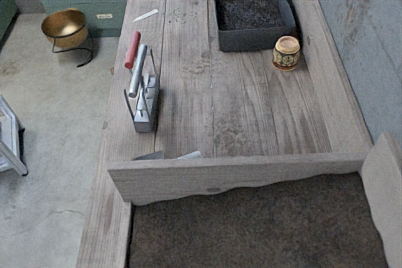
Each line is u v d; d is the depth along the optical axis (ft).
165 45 4.224
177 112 3.574
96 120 7.267
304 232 2.314
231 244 2.462
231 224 2.524
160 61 4.057
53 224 5.923
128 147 3.338
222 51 4.083
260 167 2.432
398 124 2.217
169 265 2.523
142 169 2.426
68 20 8.119
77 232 5.818
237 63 3.974
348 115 2.791
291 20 3.941
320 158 2.397
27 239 5.785
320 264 2.180
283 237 2.324
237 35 3.873
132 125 3.498
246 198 2.614
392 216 2.025
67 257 5.575
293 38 3.758
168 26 4.448
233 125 3.439
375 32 2.469
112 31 8.780
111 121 3.542
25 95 7.802
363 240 2.185
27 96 7.780
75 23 8.164
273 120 3.472
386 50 2.328
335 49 3.160
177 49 4.169
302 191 2.508
